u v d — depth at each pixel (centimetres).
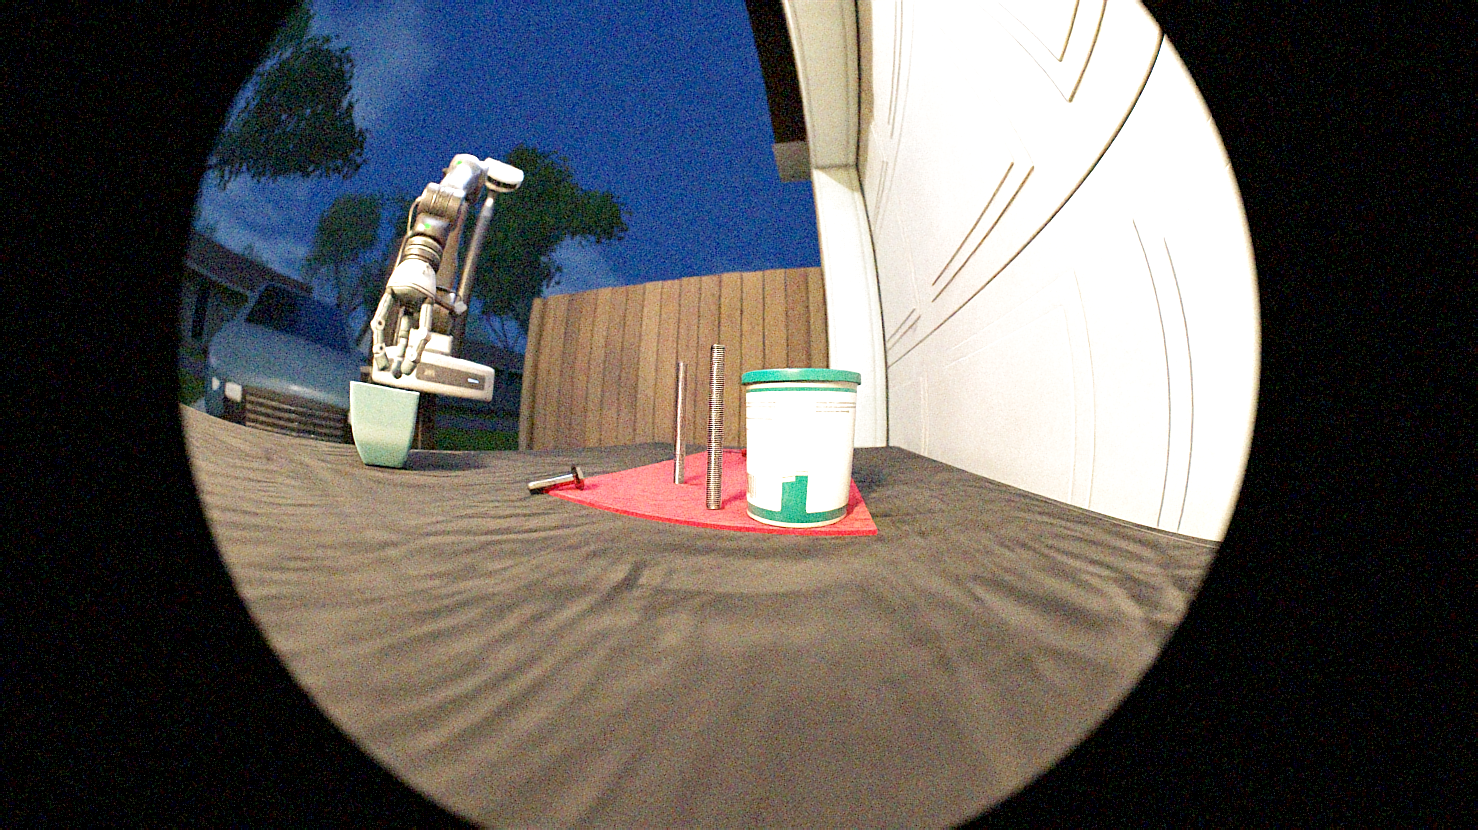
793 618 11.6
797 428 25.1
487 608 9.1
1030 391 29.4
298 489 8.3
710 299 221.1
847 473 25.7
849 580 14.8
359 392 20.5
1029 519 16.2
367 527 10.5
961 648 6.5
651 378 221.2
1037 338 28.0
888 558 16.9
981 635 6.7
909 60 49.0
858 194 146.5
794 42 92.1
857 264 141.3
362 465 20.2
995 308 39.8
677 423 43.1
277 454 9.7
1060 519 13.8
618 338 235.6
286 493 6.7
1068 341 21.9
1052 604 6.1
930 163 55.5
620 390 226.2
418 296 29.6
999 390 37.8
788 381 25.9
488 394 66.6
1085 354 19.1
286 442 13.1
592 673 7.0
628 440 216.5
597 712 5.1
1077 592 5.6
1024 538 13.6
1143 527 5.6
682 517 26.9
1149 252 8.9
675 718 5.4
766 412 26.7
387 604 5.8
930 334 74.0
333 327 184.6
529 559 15.1
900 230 89.6
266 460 7.3
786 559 18.7
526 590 11.7
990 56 22.4
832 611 11.8
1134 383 11.9
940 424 64.9
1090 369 18.3
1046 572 8.7
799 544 21.3
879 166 101.8
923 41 38.2
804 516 23.8
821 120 124.6
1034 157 22.8
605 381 231.3
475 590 10.1
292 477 8.9
